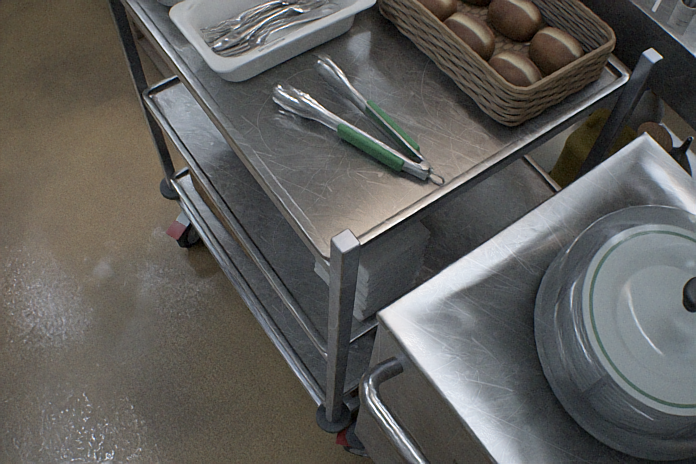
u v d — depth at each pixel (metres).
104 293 1.766
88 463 1.546
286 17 0.949
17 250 1.827
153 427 1.595
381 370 0.815
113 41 2.222
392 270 1.006
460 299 0.810
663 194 0.887
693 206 0.878
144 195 1.916
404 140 0.847
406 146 0.851
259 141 0.873
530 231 0.856
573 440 0.724
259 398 1.635
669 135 1.539
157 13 0.994
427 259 1.172
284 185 0.840
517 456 0.717
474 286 0.818
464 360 0.773
